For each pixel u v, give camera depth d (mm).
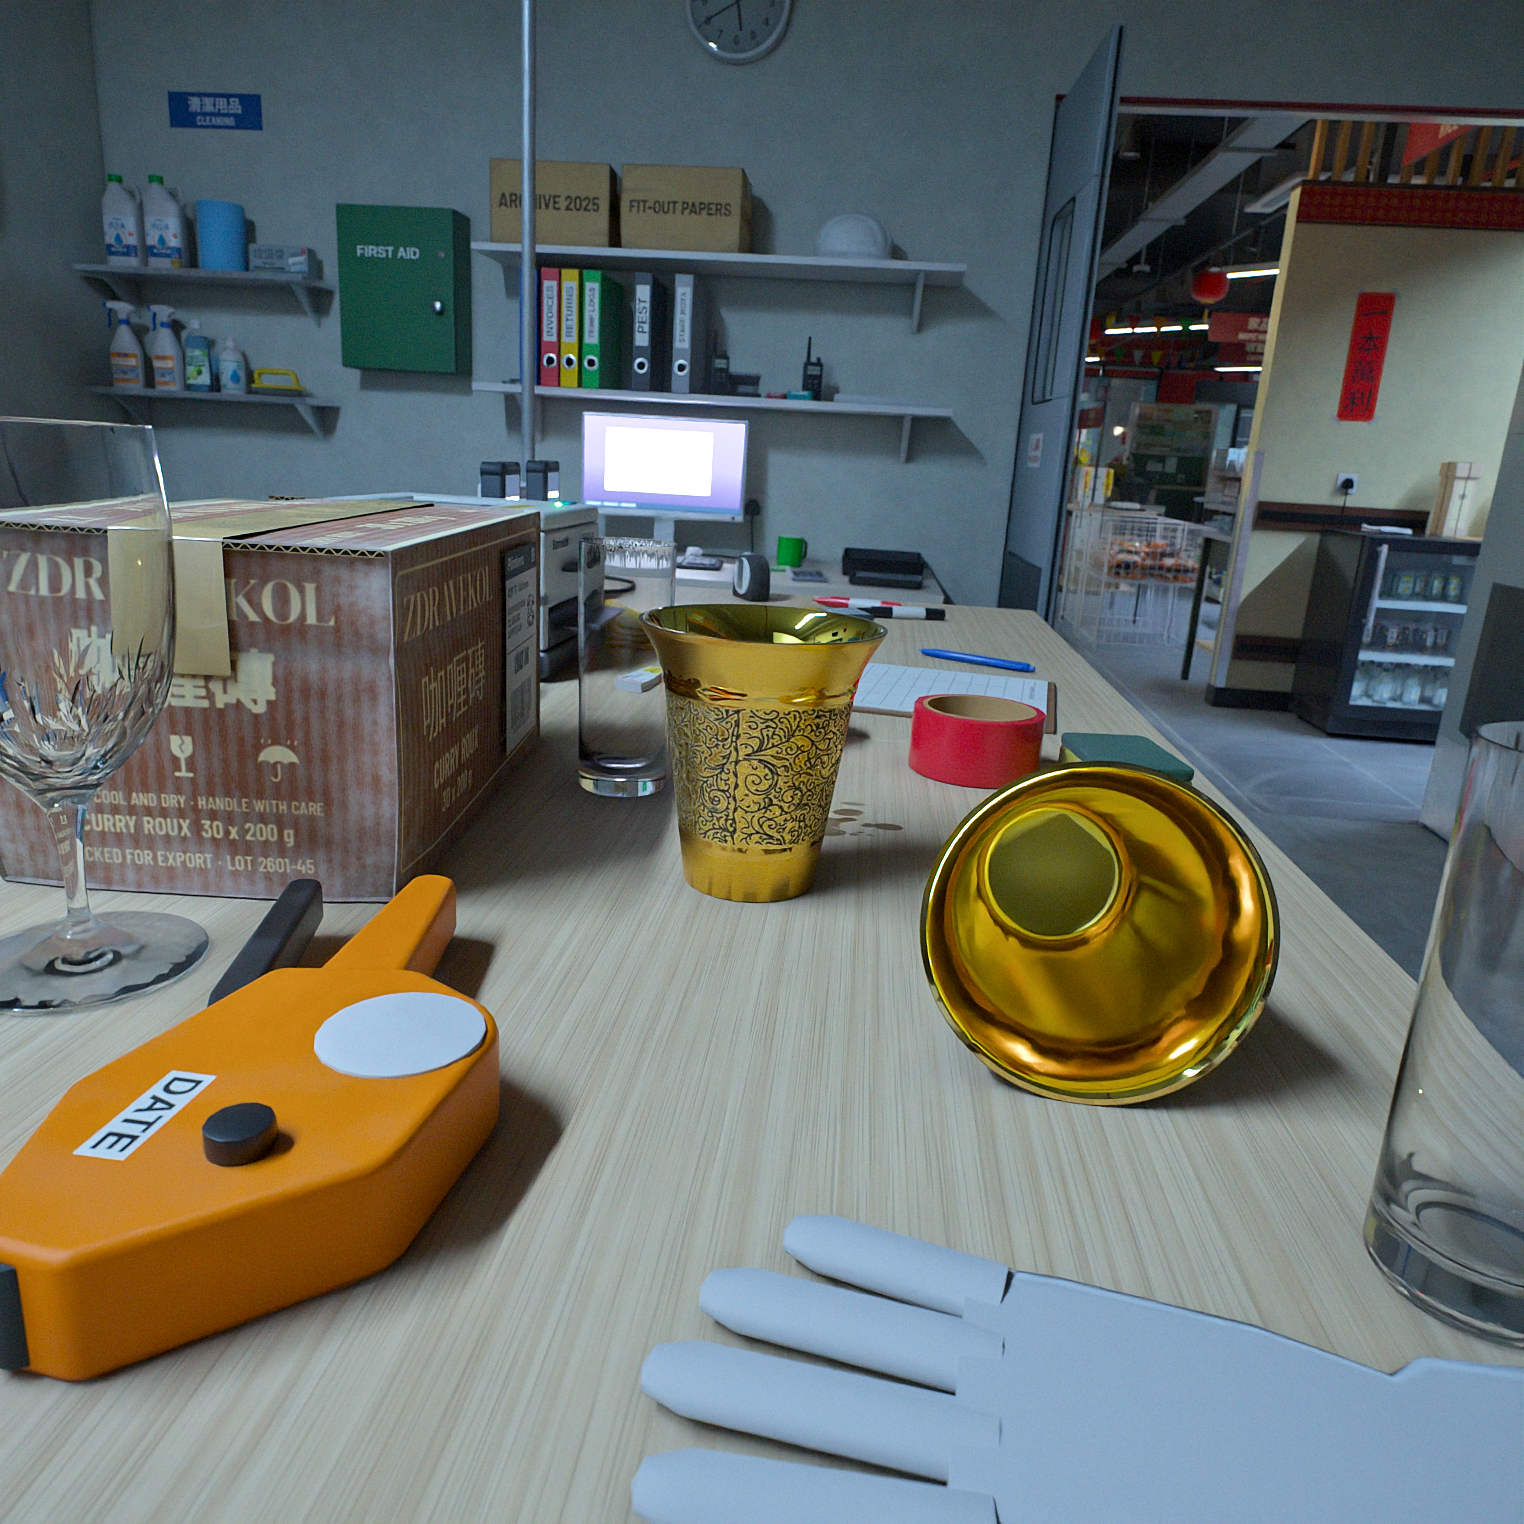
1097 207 2628
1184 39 3072
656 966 483
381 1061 331
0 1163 333
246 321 3533
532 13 1531
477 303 3447
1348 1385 266
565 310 3150
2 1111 358
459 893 547
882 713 974
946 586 3528
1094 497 9574
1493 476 4958
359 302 3335
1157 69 3098
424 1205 312
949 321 3323
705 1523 224
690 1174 347
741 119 3237
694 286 3123
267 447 3632
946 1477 240
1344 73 3055
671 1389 256
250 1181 278
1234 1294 309
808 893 572
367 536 538
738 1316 279
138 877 525
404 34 3268
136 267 3305
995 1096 399
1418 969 2568
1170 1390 260
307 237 3447
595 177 3075
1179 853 434
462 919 518
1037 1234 329
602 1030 428
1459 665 3465
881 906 561
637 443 3307
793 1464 237
